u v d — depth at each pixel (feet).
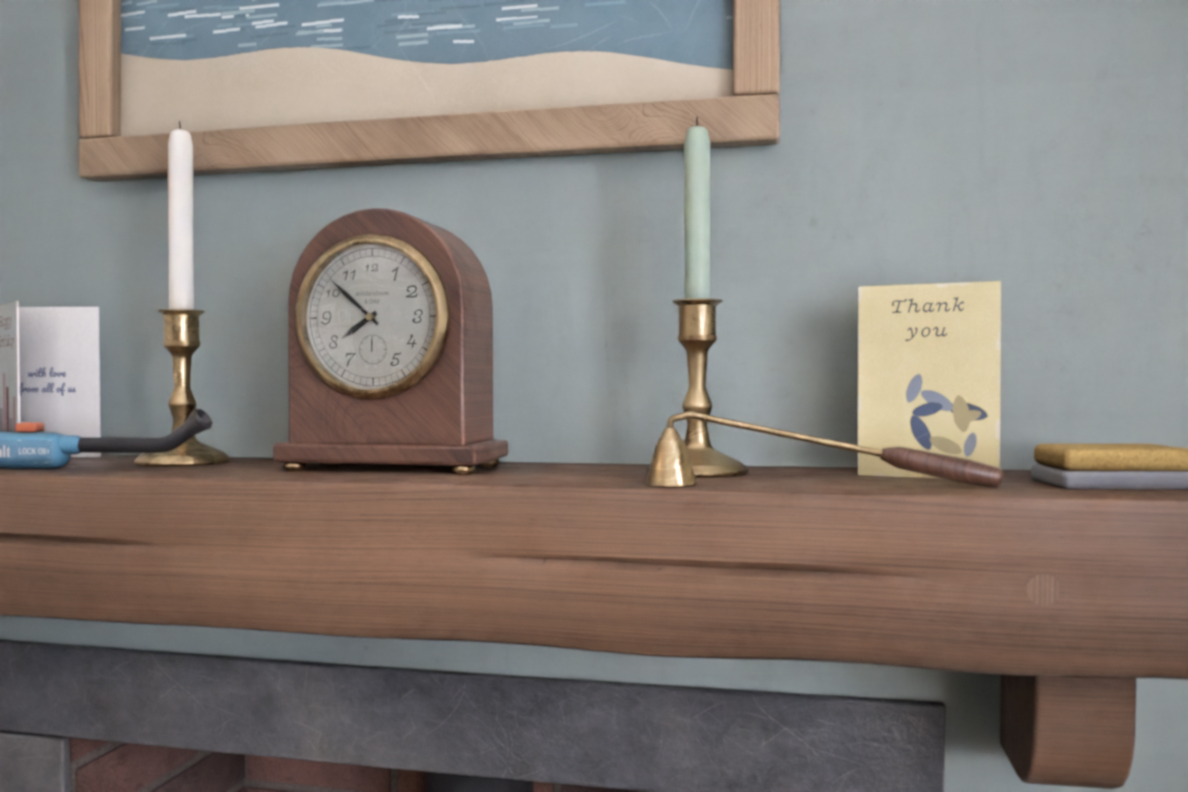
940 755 2.695
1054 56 2.635
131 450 2.712
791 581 2.200
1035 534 2.088
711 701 2.826
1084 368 2.637
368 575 2.417
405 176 3.034
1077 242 2.634
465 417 2.582
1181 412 2.588
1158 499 2.054
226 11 3.101
